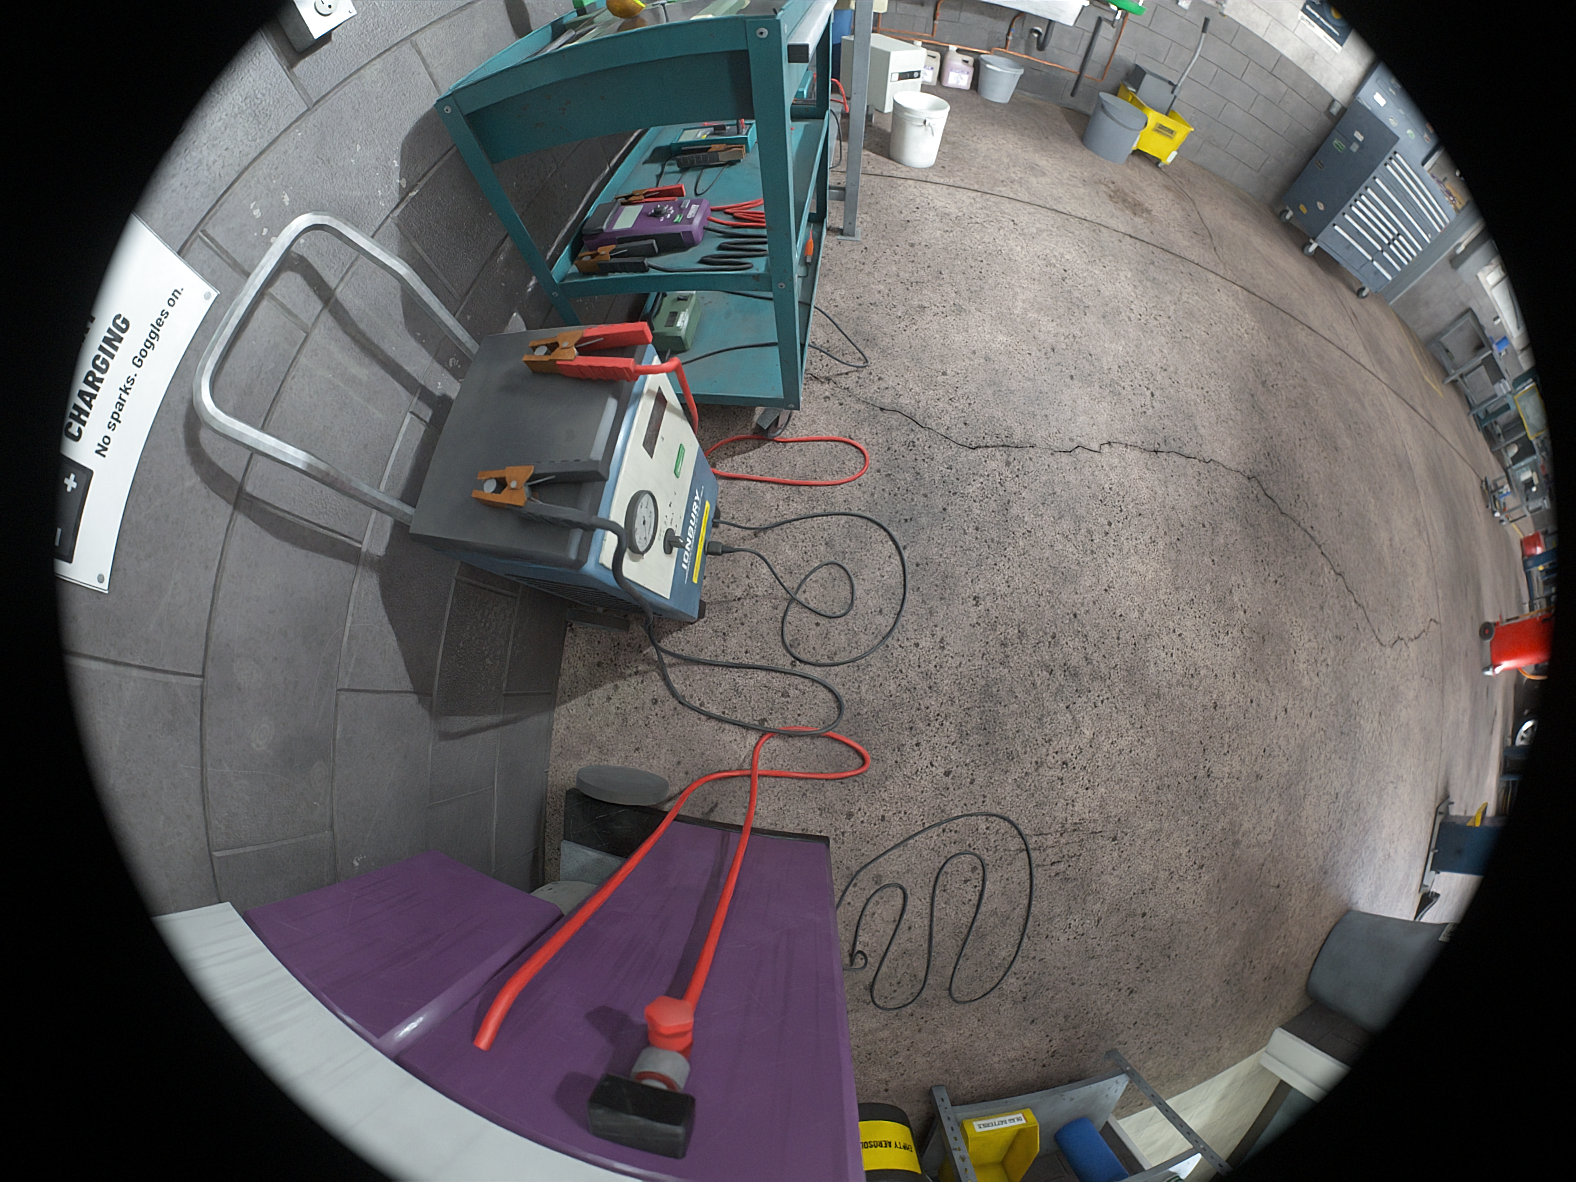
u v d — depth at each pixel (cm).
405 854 43.8
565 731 94.6
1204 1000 63.0
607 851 72.4
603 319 98.1
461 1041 13.5
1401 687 84.3
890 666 98.5
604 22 33.7
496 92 28.9
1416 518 106.1
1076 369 120.2
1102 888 80.9
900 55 134.6
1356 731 83.2
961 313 125.4
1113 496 108.8
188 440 15.5
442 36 23.6
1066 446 112.8
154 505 12.3
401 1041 10.7
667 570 66.9
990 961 77.4
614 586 51.2
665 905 43.3
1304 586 99.9
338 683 37.6
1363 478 111.8
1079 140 170.3
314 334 28.8
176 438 14.0
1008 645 99.1
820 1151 11.8
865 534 106.7
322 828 29.9
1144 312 129.0
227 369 18.5
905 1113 61.1
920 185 145.9
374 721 43.0
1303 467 112.4
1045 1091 54.5
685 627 101.3
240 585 23.5
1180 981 67.6
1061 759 91.2
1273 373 124.7
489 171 40.0
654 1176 8.2
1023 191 147.8
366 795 39.1
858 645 99.9
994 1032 70.1
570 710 96.0
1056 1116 48.7
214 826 14.3
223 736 18.9
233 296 16.5
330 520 36.4
